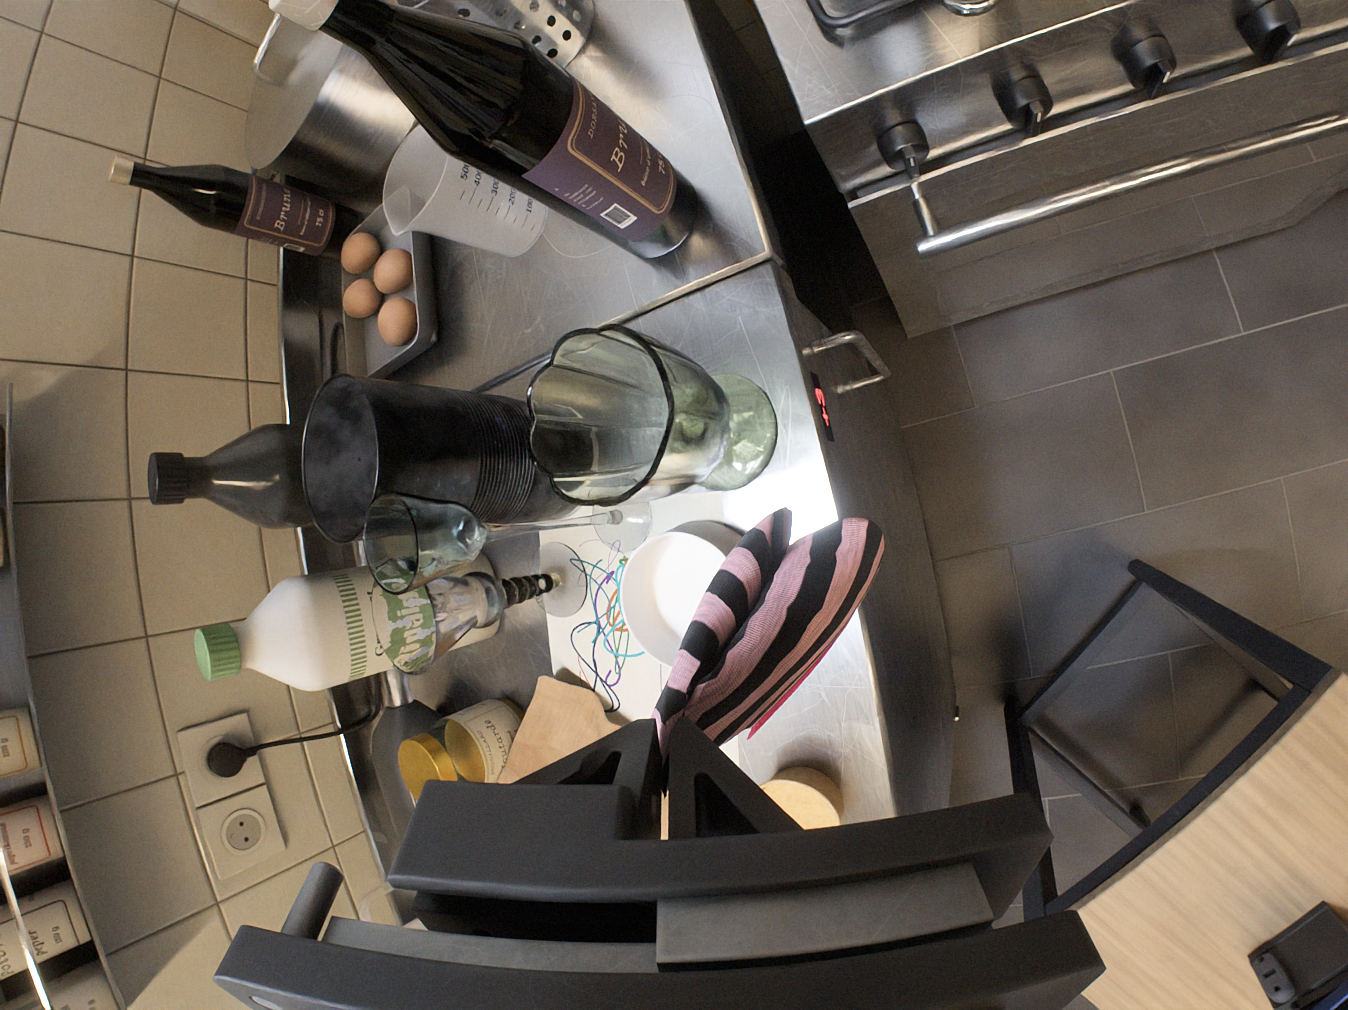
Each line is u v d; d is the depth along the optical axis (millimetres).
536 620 485
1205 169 361
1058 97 363
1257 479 811
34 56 370
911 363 1155
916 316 890
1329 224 706
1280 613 784
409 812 473
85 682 373
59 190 404
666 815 422
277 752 524
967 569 1106
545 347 473
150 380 487
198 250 553
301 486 345
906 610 579
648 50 418
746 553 156
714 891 57
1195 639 870
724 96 396
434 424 309
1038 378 1026
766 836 62
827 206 1229
